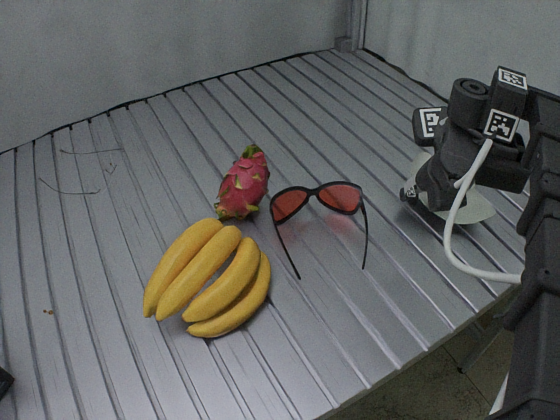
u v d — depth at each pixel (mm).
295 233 680
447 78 929
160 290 520
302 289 593
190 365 508
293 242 651
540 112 337
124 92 948
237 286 520
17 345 513
